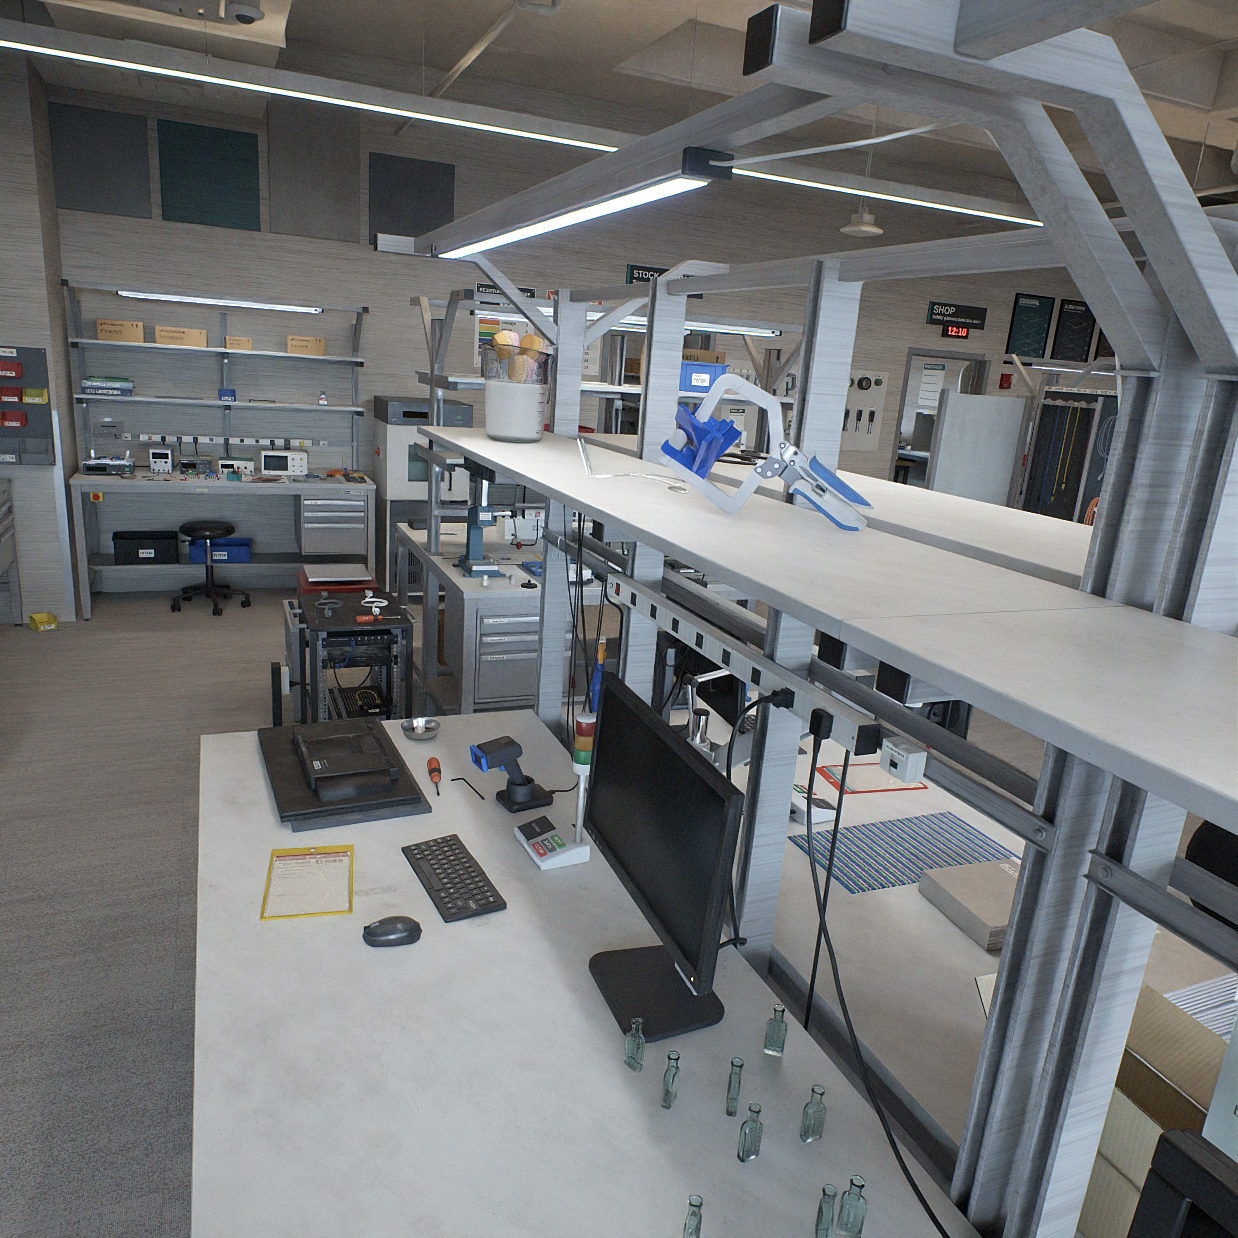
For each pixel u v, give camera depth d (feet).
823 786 7.813
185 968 9.077
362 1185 3.788
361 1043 4.555
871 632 2.480
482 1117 4.170
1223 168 27.878
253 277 20.922
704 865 4.128
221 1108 4.111
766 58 2.155
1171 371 2.919
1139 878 3.029
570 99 22.486
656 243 24.311
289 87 14.211
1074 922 3.531
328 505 20.573
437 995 4.933
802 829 7.044
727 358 26.023
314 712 12.135
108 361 20.291
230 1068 4.338
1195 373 2.962
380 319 22.208
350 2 17.521
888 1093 4.685
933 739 4.247
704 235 24.758
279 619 20.475
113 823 11.607
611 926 5.652
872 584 3.062
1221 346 2.631
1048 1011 3.627
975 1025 5.021
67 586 19.036
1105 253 2.691
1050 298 29.757
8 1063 7.760
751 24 2.207
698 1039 4.757
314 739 7.426
